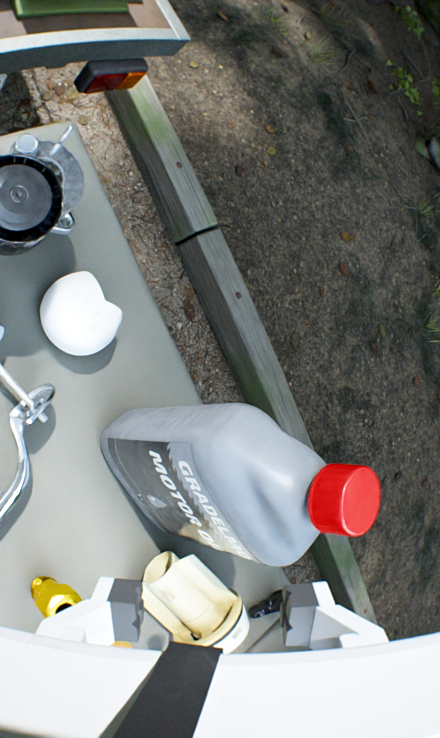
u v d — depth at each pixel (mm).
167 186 1277
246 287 1381
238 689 82
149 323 424
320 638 125
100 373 390
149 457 312
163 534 408
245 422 268
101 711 73
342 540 1547
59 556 346
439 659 84
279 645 480
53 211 285
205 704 78
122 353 405
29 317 355
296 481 246
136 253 1291
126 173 1294
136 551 389
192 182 1295
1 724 62
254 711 75
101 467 380
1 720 63
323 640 124
